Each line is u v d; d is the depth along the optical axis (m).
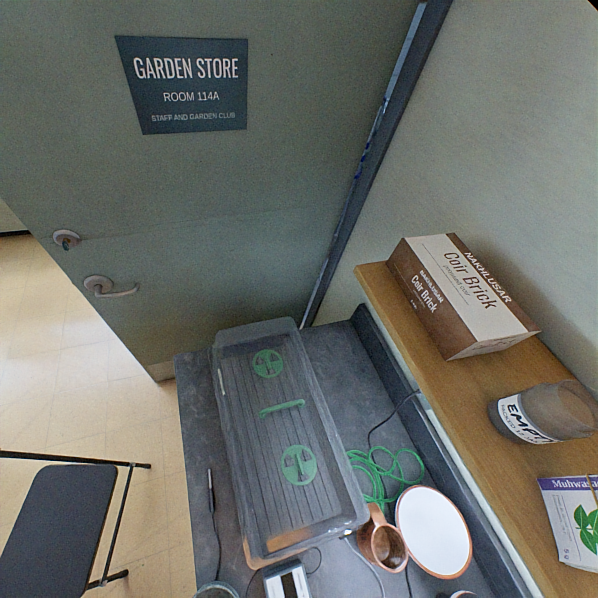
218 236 0.879
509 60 0.433
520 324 0.389
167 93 0.541
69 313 1.969
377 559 0.578
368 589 0.616
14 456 0.929
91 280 0.877
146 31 0.470
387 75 0.621
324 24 0.522
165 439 1.557
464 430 0.366
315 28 0.523
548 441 0.326
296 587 0.580
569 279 0.409
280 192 0.803
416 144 0.620
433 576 0.636
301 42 0.534
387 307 0.472
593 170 0.368
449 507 0.665
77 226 0.725
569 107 0.379
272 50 0.532
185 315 1.197
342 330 0.988
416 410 0.750
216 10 0.471
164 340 1.326
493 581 0.618
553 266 0.424
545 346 0.453
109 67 0.494
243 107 0.594
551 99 0.395
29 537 0.972
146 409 1.641
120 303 1.022
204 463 0.730
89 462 1.166
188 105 0.566
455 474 0.665
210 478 0.705
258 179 0.749
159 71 0.512
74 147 0.578
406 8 0.536
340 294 1.099
